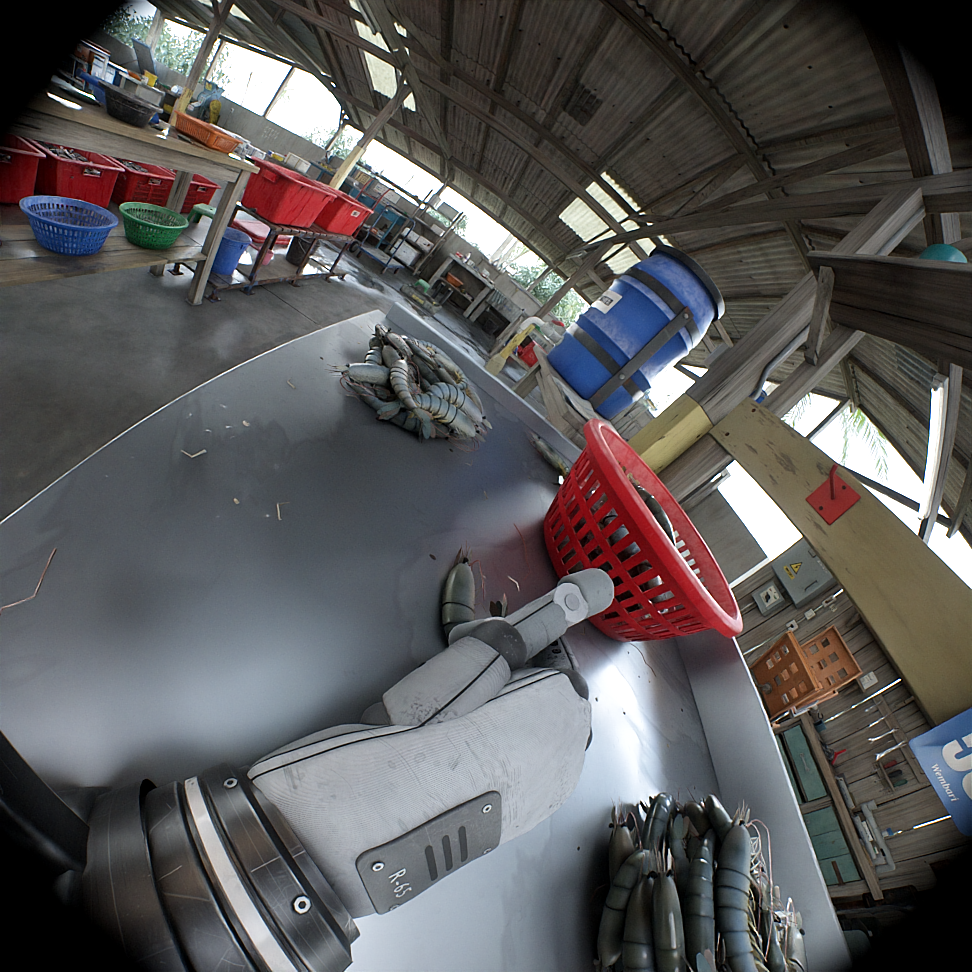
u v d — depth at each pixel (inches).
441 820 2.00
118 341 29.73
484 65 70.17
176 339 39.70
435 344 19.69
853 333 14.31
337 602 6.00
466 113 106.01
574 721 3.17
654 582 10.42
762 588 89.82
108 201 34.59
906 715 33.24
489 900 3.09
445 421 12.47
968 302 5.06
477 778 2.39
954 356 7.14
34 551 2.06
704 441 29.31
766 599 85.23
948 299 5.95
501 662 3.62
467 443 14.74
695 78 38.40
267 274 68.27
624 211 113.51
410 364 14.97
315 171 170.06
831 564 10.97
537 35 49.05
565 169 116.60
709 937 2.11
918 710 31.38
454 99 73.18
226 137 25.61
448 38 59.75
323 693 4.57
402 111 119.77
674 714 11.33
